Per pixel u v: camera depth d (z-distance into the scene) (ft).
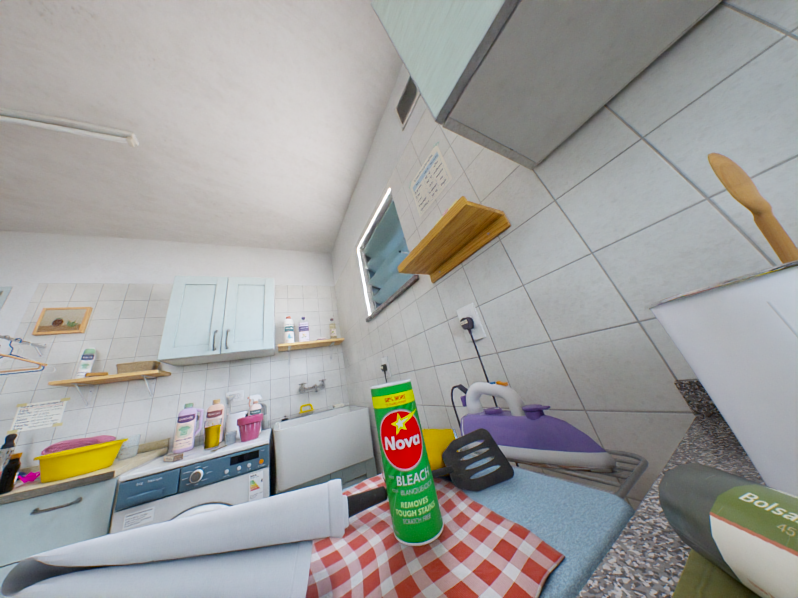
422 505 0.812
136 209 4.927
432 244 2.142
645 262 1.160
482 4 0.902
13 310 4.176
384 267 4.416
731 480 0.355
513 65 1.008
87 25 2.439
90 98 3.055
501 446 1.373
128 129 3.523
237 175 4.704
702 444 0.749
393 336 3.778
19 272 4.448
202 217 5.540
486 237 2.044
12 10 2.166
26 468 3.405
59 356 4.203
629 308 1.219
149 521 2.739
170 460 3.210
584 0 0.827
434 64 1.199
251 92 3.445
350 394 6.020
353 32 3.036
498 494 0.969
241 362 5.519
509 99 1.151
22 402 3.743
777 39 0.776
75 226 4.961
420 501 0.816
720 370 0.471
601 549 0.613
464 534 0.774
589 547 0.621
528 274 1.735
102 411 4.147
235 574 0.489
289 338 5.796
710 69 0.936
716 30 0.910
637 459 1.074
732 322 0.438
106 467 3.126
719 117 0.925
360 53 3.265
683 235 1.038
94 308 4.754
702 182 0.980
